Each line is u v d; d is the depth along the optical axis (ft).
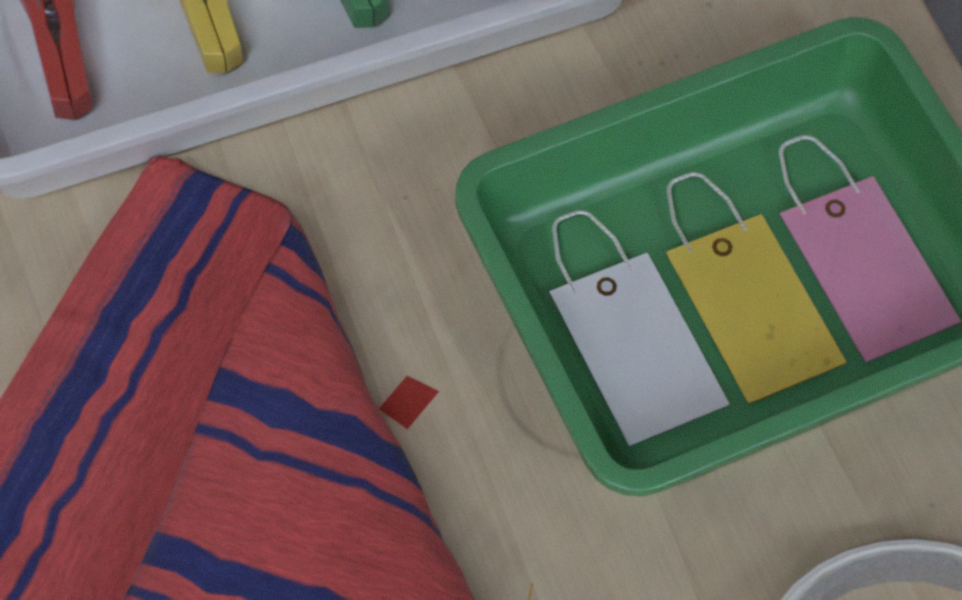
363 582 1.844
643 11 2.219
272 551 1.872
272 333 1.950
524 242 2.085
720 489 1.978
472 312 2.057
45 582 1.907
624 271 2.059
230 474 1.904
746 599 1.930
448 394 2.017
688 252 2.069
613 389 2.003
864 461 1.994
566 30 2.207
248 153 2.133
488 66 2.185
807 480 1.984
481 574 1.937
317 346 1.950
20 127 2.134
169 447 1.969
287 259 1.981
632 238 2.089
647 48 2.198
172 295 2.040
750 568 1.944
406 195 2.114
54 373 2.001
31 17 2.146
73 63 2.122
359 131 2.147
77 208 2.101
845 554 1.914
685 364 2.016
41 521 1.934
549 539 1.953
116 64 2.170
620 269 2.059
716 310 2.042
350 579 1.847
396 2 2.211
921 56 2.200
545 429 2.003
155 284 2.045
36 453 1.964
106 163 2.079
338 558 1.859
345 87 2.122
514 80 2.178
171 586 1.864
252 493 1.896
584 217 2.099
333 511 1.879
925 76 2.092
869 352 2.026
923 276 2.064
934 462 1.995
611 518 1.963
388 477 1.900
